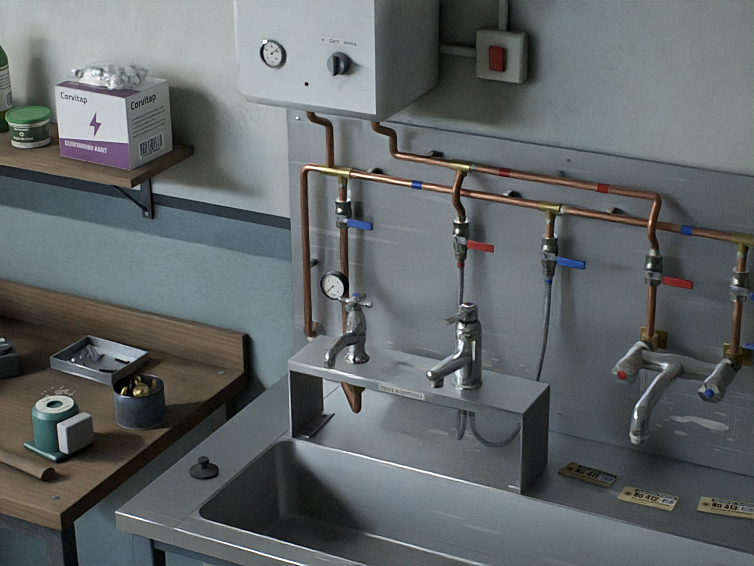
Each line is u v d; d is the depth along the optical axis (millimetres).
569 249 2970
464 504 2980
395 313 3196
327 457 3088
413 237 3113
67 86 3171
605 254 2940
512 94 2919
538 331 3063
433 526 3028
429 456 3050
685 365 2829
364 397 3262
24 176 3520
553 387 3092
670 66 2766
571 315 3018
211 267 3376
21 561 3976
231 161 3255
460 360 2878
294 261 3262
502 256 3039
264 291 3335
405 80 2833
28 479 3035
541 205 2925
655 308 2934
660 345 2951
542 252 2937
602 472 2985
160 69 3252
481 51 2882
